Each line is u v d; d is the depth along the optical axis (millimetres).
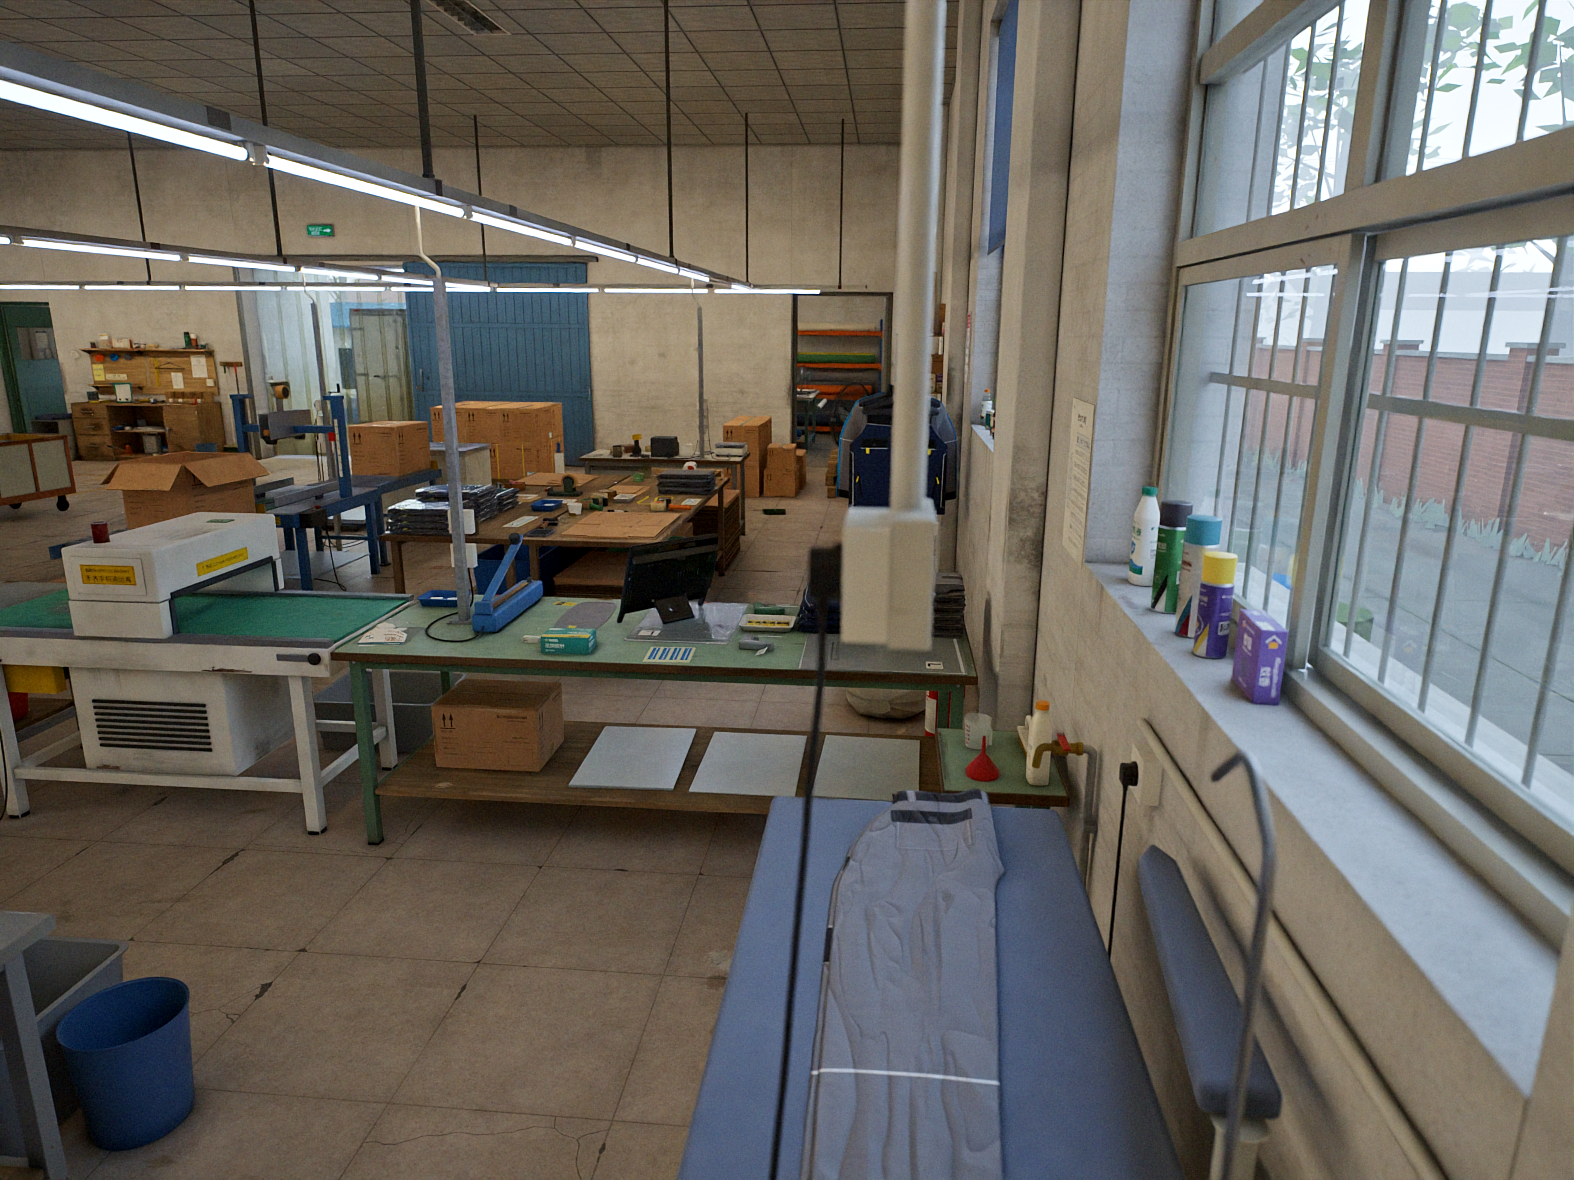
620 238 12782
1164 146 2338
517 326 13108
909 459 741
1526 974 937
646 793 3582
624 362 13162
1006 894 1720
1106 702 2284
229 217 13163
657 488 6725
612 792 3587
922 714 4928
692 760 3858
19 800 3813
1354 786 1323
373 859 3547
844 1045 1342
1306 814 1245
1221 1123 1091
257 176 13001
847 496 6438
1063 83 2923
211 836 3696
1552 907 985
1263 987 1320
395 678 4755
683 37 7820
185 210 13193
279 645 3516
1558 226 1076
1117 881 1926
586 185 12661
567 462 13494
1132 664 2059
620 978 2912
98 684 3687
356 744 4026
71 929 3123
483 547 8546
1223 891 1482
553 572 6461
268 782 3695
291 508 6662
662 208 12647
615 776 3690
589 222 12768
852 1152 1168
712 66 8681
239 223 13171
